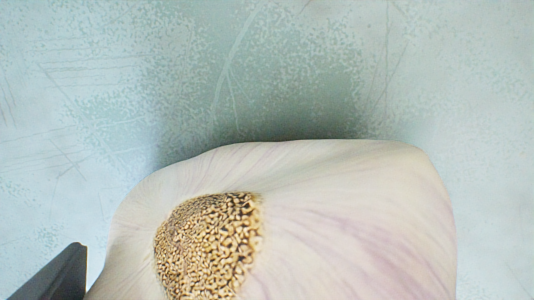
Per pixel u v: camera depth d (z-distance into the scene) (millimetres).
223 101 105
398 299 61
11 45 104
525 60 96
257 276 67
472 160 106
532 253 114
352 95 102
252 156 87
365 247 64
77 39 102
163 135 110
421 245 66
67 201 120
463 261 117
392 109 103
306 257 65
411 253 64
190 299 71
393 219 66
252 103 105
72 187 118
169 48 101
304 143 86
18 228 125
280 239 68
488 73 98
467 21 94
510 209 110
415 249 65
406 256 63
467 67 98
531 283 118
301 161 82
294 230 68
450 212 73
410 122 104
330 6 95
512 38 95
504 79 98
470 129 103
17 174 118
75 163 115
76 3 99
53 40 103
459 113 102
